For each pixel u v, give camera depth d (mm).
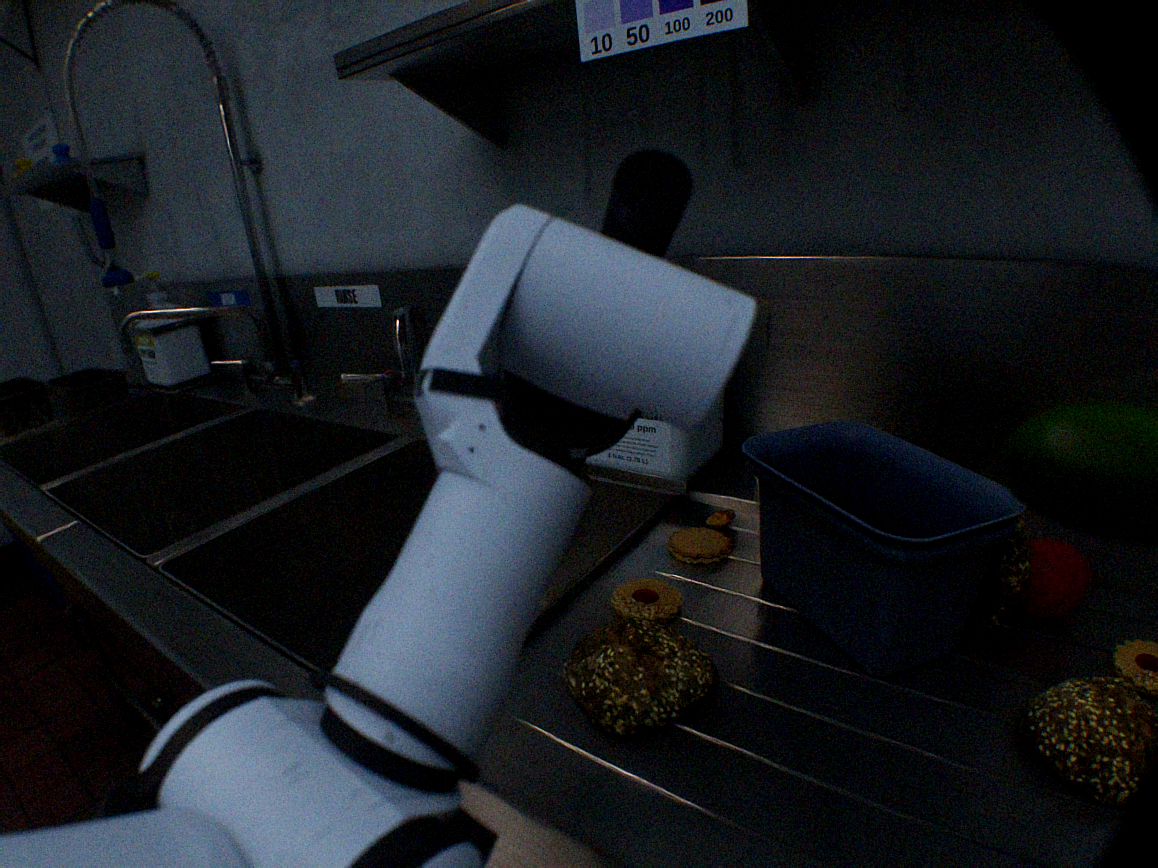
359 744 247
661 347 263
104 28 1525
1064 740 361
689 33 481
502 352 304
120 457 1219
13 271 2614
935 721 430
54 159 2027
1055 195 533
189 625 656
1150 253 487
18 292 2646
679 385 267
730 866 363
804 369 746
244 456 1403
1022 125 528
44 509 1021
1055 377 574
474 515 256
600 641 523
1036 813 345
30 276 2655
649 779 431
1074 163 509
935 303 626
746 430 824
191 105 1396
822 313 708
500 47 696
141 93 1519
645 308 262
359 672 253
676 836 388
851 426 587
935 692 454
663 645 494
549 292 269
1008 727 410
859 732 435
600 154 834
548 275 268
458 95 839
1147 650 420
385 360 1249
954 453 667
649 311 262
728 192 747
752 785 413
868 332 682
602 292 265
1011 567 447
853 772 406
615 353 270
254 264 1360
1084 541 560
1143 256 494
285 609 943
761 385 788
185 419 1708
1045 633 480
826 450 592
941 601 448
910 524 520
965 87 549
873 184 642
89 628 1642
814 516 505
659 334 262
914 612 445
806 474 595
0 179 2485
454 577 252
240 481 1405
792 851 362
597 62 784
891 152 618
